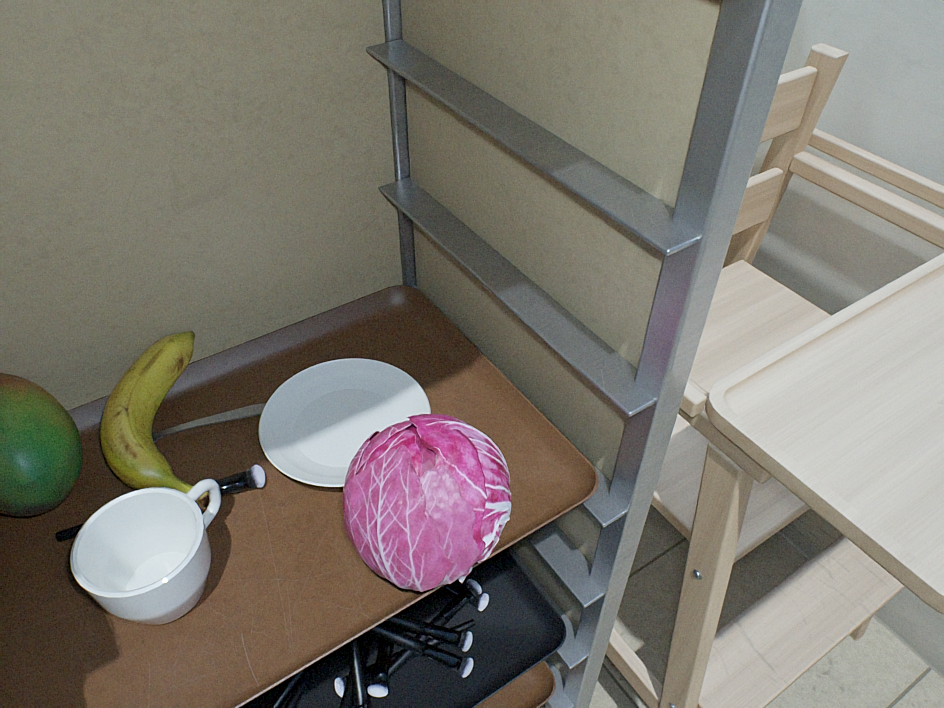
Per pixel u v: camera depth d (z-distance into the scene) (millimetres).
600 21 397
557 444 583
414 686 700
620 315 483
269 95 559
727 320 1008
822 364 655
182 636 477
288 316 697
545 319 525
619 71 399
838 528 536
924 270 743
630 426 502
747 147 350
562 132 461
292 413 608
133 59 492
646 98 390
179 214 575
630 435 507
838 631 953
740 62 320
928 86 861
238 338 679
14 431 487
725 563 702
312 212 644
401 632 693
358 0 555
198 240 597
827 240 1054
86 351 599
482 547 460
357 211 671
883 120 921
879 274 1006
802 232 1085
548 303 538
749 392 629
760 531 759
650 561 1338
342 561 518
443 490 447
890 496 550
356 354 676
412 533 443
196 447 594
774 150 996
